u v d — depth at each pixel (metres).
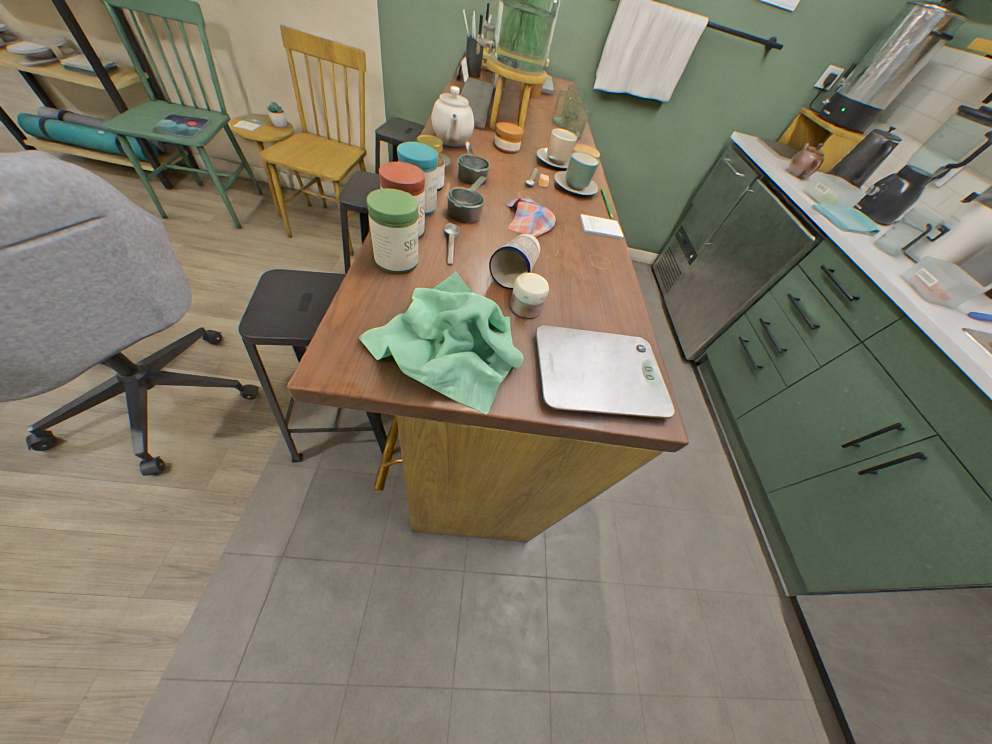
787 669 1.163
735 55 1.646
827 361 1.238
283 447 1.270
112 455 1.145
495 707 0.963
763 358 1.502
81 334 0.761
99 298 0.751
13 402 1.181
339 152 1.778
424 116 1.913
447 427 0.507
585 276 0.722
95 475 1.102
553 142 0.992
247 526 1.101
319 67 1.630
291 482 1.204
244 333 0.772
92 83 1.614
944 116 1.448
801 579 1.269
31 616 0.891
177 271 0.927
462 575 1.138
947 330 0.930
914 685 0.892
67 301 0.706
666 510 1.423
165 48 1.731
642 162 2.047
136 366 1.149
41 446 1.097
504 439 0.531
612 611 1.163
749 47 1.621
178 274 0.931
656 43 1.565
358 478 1.257
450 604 1.085
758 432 1.470
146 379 1.169
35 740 0.778
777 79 1.710
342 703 0.909
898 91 1.485
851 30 1.559
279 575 1.043
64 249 0.656
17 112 2.170
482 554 1.188
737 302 1.647
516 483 0.702
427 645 1.014
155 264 0.830
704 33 1.591
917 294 1.034
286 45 1.589
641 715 1.015
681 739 1.001
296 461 1.243
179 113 1.693
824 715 1.105
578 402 0.494
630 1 1.464
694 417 1.763
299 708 0.888
